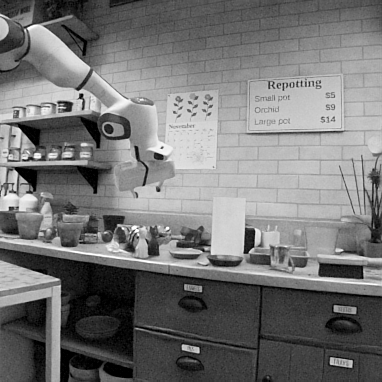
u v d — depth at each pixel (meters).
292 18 1.693
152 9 2.014
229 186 1.770
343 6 1.600
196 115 1.858
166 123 1.923
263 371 0.953
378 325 0.850
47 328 0.850
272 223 1.656
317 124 1.609
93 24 2.180
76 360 1.463
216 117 1.814
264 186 1.703
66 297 1.422
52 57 0.849
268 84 1.709
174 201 1.880
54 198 2.206
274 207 1.679
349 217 1.075
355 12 1.578
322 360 0.896
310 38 1.654
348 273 0.902
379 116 1.518
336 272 0.912
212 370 1.010
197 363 1.018
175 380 1.053
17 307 1.502
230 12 1.823
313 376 0.901
